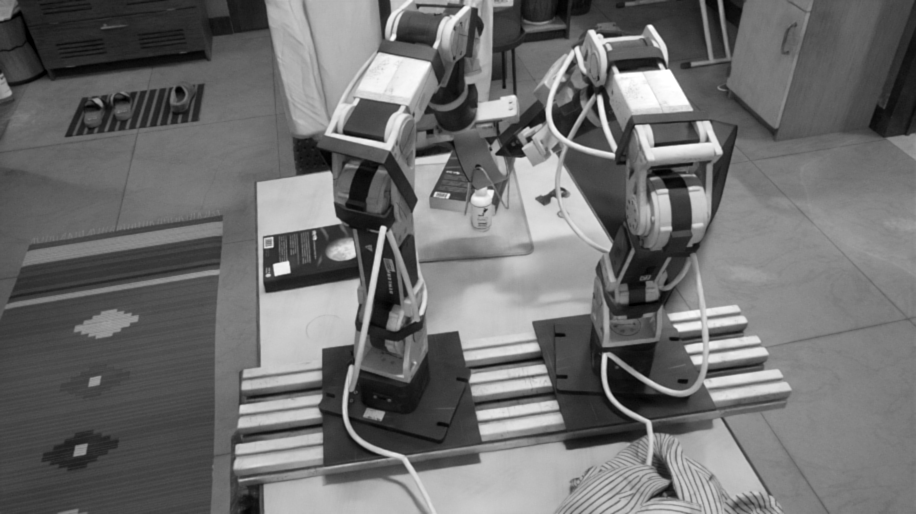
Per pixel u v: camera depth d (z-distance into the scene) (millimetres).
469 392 1012
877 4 2644
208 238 2589
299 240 1319
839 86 2841
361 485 958
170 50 3647
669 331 1074
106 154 3069
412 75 788
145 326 2258
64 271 2479
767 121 2941
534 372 1043
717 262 2394
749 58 2991
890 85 2867
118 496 1800
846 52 2747
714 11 3993
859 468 1786
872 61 2799
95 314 2308
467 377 1021
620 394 993
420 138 1757
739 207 2619
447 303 1218
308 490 956
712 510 792
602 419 968
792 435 1867
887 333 2124
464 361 1056
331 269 1251
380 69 801
